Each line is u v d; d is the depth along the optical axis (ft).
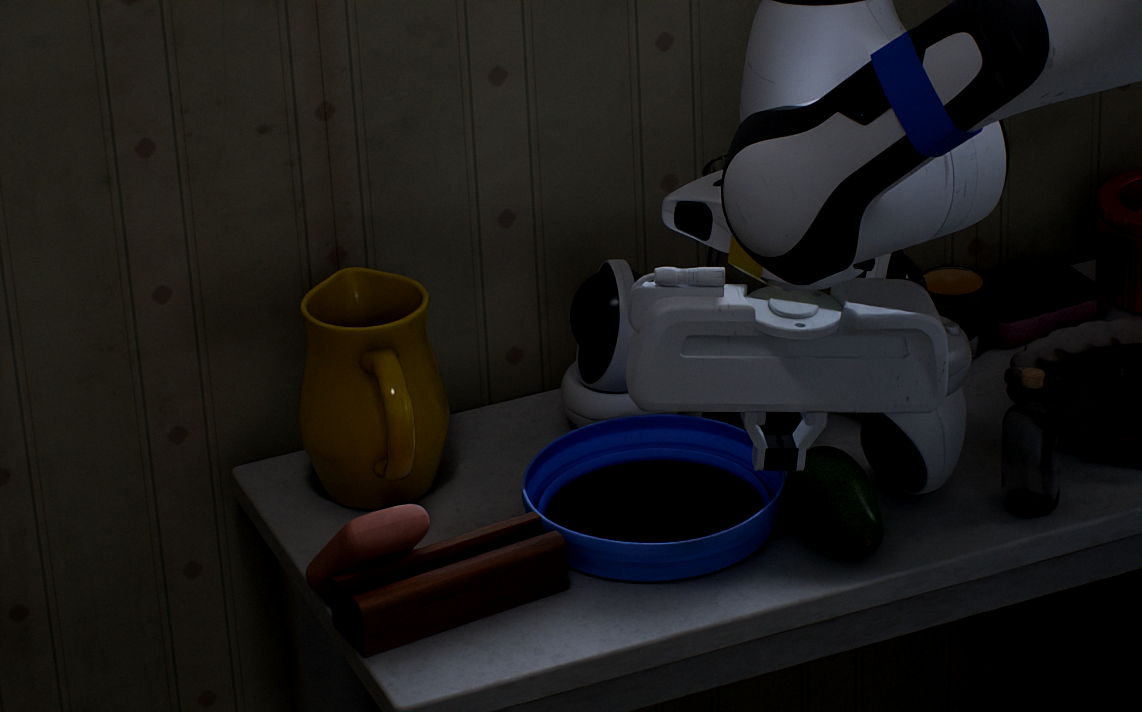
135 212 7.393
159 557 7.779
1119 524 7.335
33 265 7.345
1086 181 8.439
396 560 7.022
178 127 7.352
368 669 6.896
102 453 7.606
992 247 8.402
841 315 6.647
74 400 7.522
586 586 7.145
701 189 6.671
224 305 7.579
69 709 7.848
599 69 7.728
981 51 5.659
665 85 7.818
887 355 6.711
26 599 7.680
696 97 7.866
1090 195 8.462
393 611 6.914
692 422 7.580
